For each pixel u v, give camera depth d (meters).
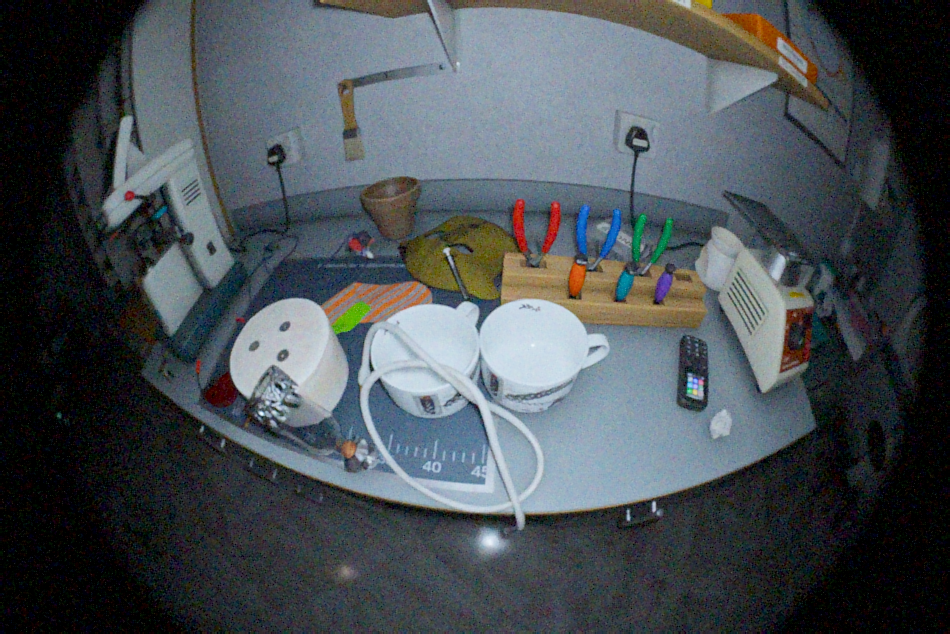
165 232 0.310
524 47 0.406
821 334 0.391
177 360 0.353
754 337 0.309
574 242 0.560
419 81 0.469
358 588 0.626
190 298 0.390
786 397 0.266
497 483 0.268
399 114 0.521
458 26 0.378
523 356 0.374
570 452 0.287
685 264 0.514
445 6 0.291
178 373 0.332
